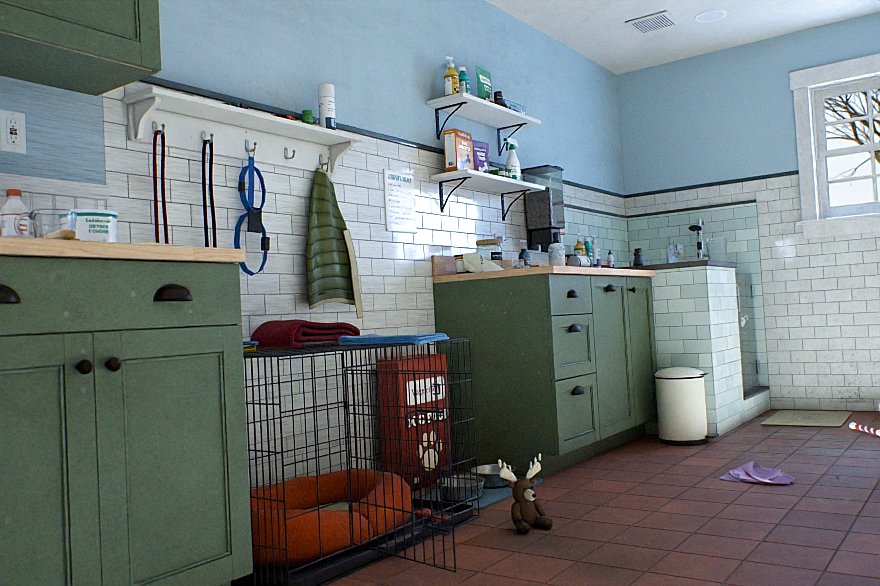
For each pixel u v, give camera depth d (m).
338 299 3.074
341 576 2.175
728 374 4.370
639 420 4.045
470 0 4.131
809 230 4.958
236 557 1.898
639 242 5.619
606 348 3.784
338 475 2.778
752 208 5.164
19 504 1.499
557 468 3.468
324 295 3.025
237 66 2.802
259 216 2.766
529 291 3.382
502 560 2.258
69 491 1.573
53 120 2.234
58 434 1.570
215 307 1.895
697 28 4.859
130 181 2.423
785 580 1.975
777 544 2.270
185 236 2.575
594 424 3.603
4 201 2.108
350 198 3.252
